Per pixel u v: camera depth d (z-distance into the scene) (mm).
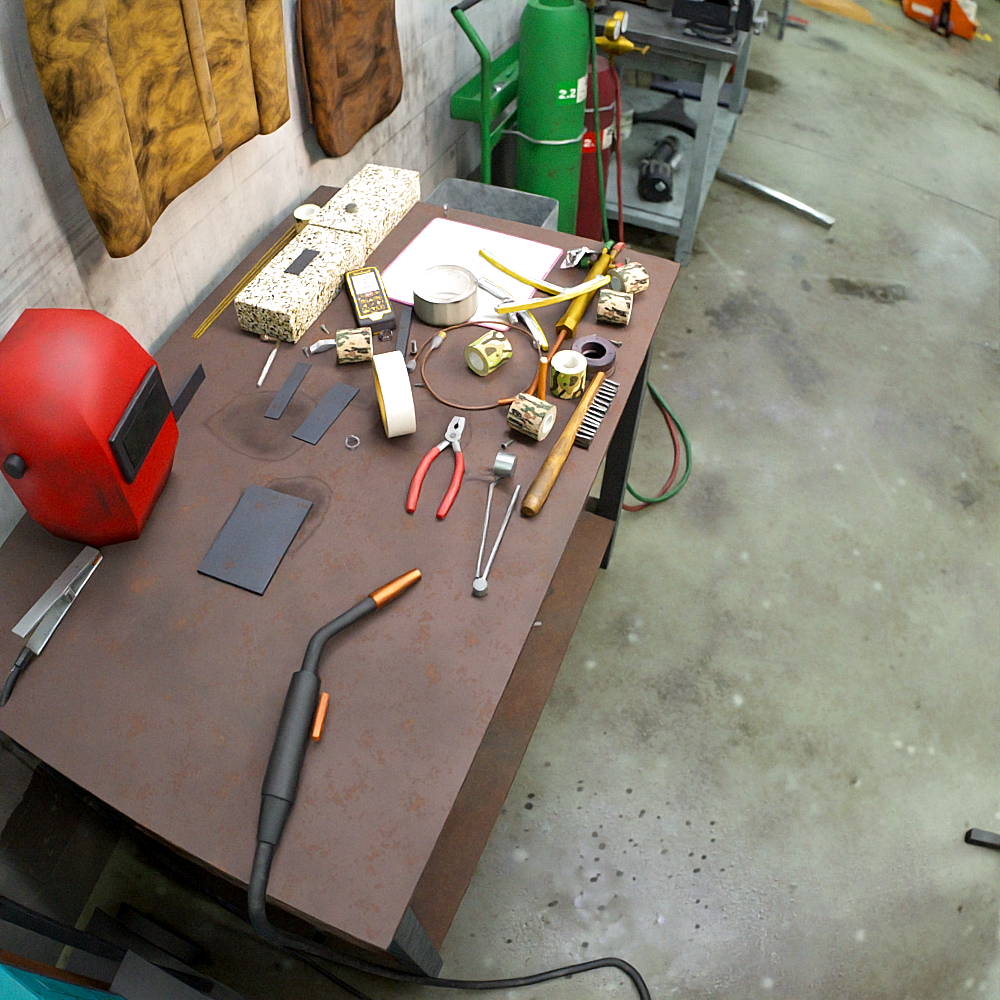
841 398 2508
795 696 1881
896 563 2119
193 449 1135
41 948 1340
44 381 815
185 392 1173
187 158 1101
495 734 1611
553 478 1090
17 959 924
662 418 2425
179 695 903
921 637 1975
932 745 1784
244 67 1134
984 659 1927
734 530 2181
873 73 4488
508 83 2017
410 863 798
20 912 750
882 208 3298
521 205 1932
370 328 1270
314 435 1149
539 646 1734
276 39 1170
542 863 1639
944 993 1388
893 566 2113
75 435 843
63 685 899
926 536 2177
